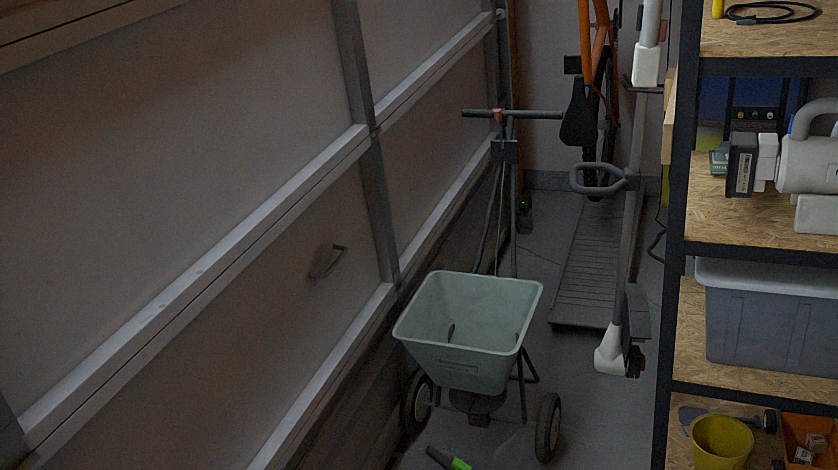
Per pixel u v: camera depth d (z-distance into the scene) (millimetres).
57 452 1103
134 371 1184
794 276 1521
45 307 1059
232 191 1453
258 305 1577
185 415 1379
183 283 1302
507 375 1982
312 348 1821
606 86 3323
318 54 1719
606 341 2045
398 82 2169
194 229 1355
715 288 1574
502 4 2916
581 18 2467
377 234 2090
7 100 971
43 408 1041
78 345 1122
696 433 1974
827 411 1575
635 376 2054
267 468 1596
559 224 3456
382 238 2091
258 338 1589
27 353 1037
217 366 1459
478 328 2236
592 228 3240
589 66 2607
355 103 1880
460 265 2901
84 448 1152
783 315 1555
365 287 2082
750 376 1653
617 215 3314
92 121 1108
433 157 2504
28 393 1044
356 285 2025
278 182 1607
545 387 2490
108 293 1170
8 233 991
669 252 1510
